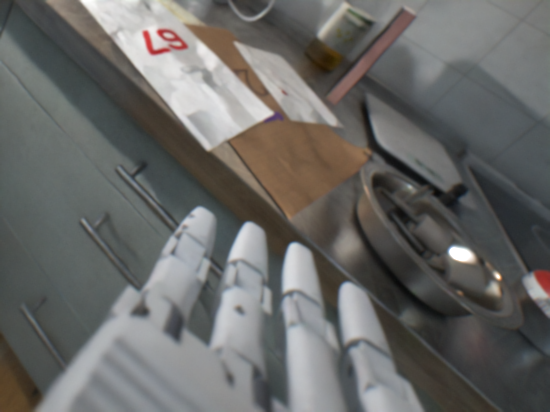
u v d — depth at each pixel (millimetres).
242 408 52
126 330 58
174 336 66
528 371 295
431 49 731
